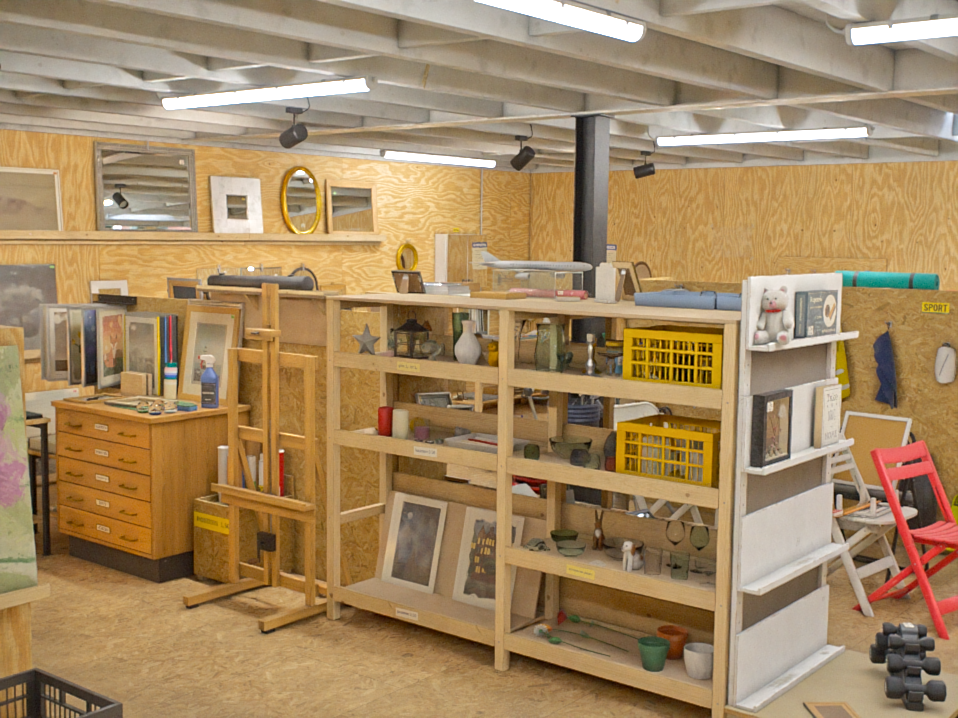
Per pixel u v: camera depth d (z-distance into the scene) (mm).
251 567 5723
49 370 6879
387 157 9788
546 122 7456
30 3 4059
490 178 11908
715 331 4473
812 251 10546
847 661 4627
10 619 3352
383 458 5643
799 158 10463
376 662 4901
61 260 8228
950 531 5471
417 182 11056
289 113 6613
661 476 4335
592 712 4411
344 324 5813
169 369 6437
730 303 4556
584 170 6774
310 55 5056
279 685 4638
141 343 6580
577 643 4752
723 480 4126
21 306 7975
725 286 7444
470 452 4843
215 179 9189
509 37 4247
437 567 5403
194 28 4598
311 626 5341
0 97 6473
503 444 4731
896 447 5633
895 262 10089
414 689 4614
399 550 5535
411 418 5580
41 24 4096
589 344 4602
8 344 3288
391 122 7682
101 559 6274
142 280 8760
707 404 4146
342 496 5906
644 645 4432
